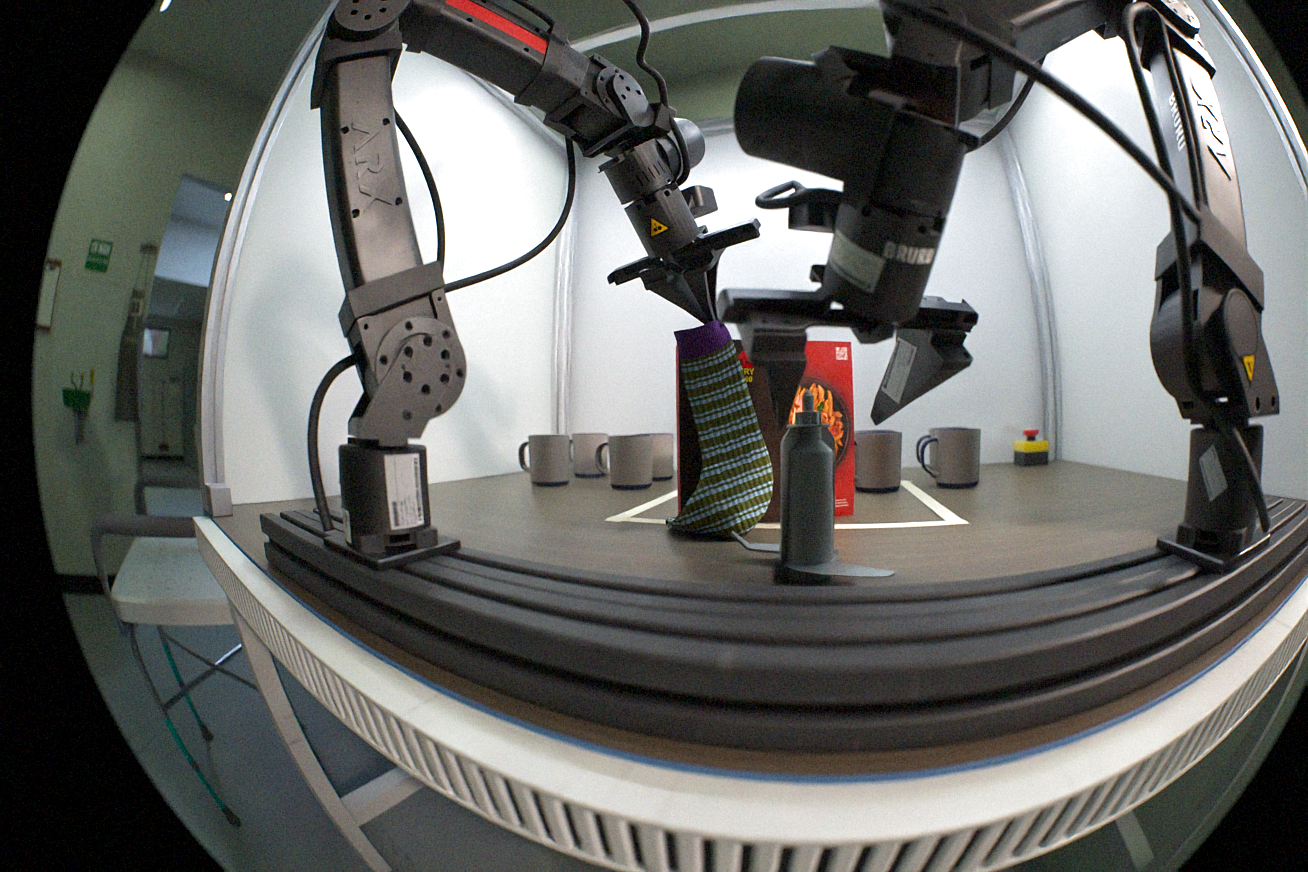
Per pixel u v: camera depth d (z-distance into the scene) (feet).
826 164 0.662
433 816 1.783
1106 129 0.294
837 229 0.732
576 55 1.052
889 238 0.652
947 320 0.863
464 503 2.033
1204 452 0.375
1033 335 3.106
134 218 1.699
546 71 0.984
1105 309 2.130
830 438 1.160
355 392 2.031
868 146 0.580
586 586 0.687
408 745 0.413
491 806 0.378
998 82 0.555
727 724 0.441
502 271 1.192
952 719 0.372
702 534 1.594
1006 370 3.169
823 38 5.755
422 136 2.332
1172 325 0.427
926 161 0.561
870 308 0.734
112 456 1.647
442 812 1.869
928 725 0.379
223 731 1.138
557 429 4.045
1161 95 0.385
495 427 3.275
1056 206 2.585
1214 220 0.283
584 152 1.317
